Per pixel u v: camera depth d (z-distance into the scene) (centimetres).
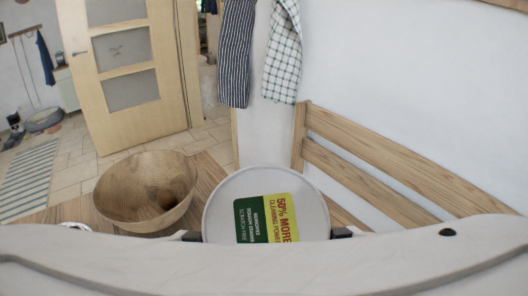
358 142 73.3
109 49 170.8
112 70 178.8
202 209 57.7
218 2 446.9
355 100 74.3
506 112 35.0
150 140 231.0
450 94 46.8
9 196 150.0
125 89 195.1
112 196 52.1
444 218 55.8
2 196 148.7
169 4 180.9
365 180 75.1
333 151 90.7
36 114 280.1
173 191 59.8
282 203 11.8
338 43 71.9
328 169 89.6
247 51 113.2
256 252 6.2
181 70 219.1
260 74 115.6
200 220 54.6
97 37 160.2
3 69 228.5
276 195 12.0
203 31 665.7
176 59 209.7
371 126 72.0
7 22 204.8
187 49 211.3
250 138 146.2
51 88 291.4
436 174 52.1
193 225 53.2
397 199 65.4
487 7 31.1
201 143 227.4
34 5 221.1
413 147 60.8
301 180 12.3
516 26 27.0
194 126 255.1
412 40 50.8
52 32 257.1
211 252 6.2
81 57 158.2
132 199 56.4
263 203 11.8
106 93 185.9
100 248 5.8
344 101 78.5
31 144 233.8
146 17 176.6
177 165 60.3
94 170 189.9
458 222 6.1
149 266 5.0
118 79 187.2
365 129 69.8
